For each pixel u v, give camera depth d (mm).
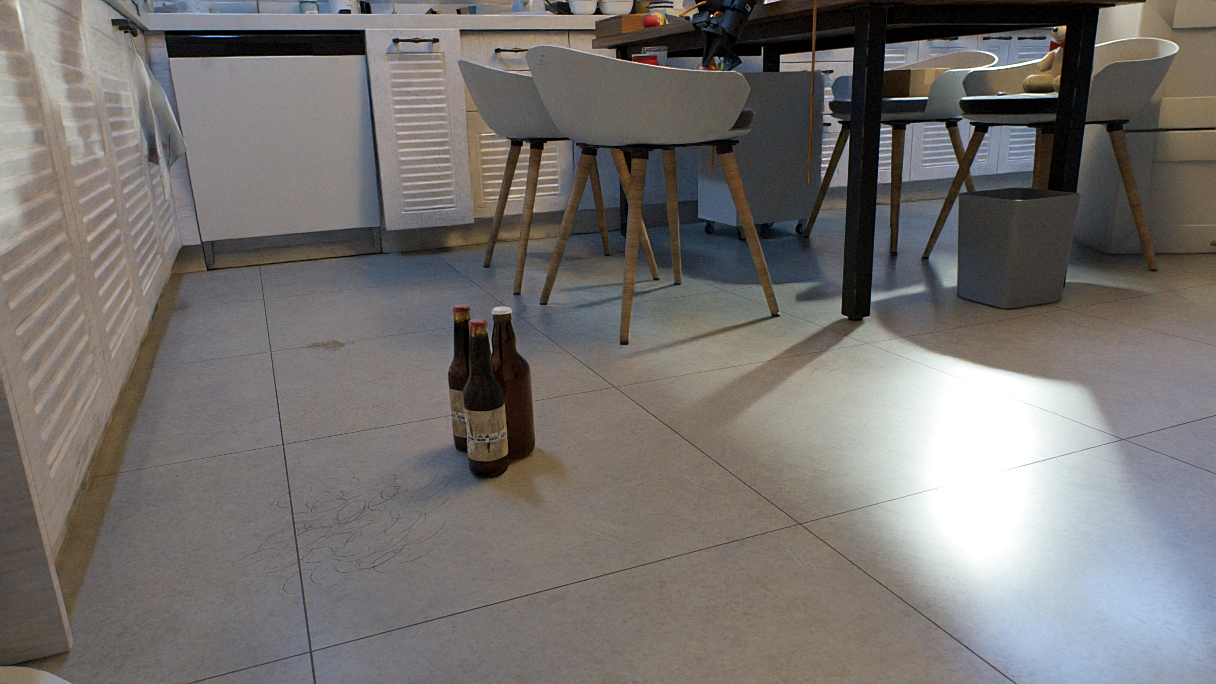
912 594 923
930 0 1777
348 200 2982
